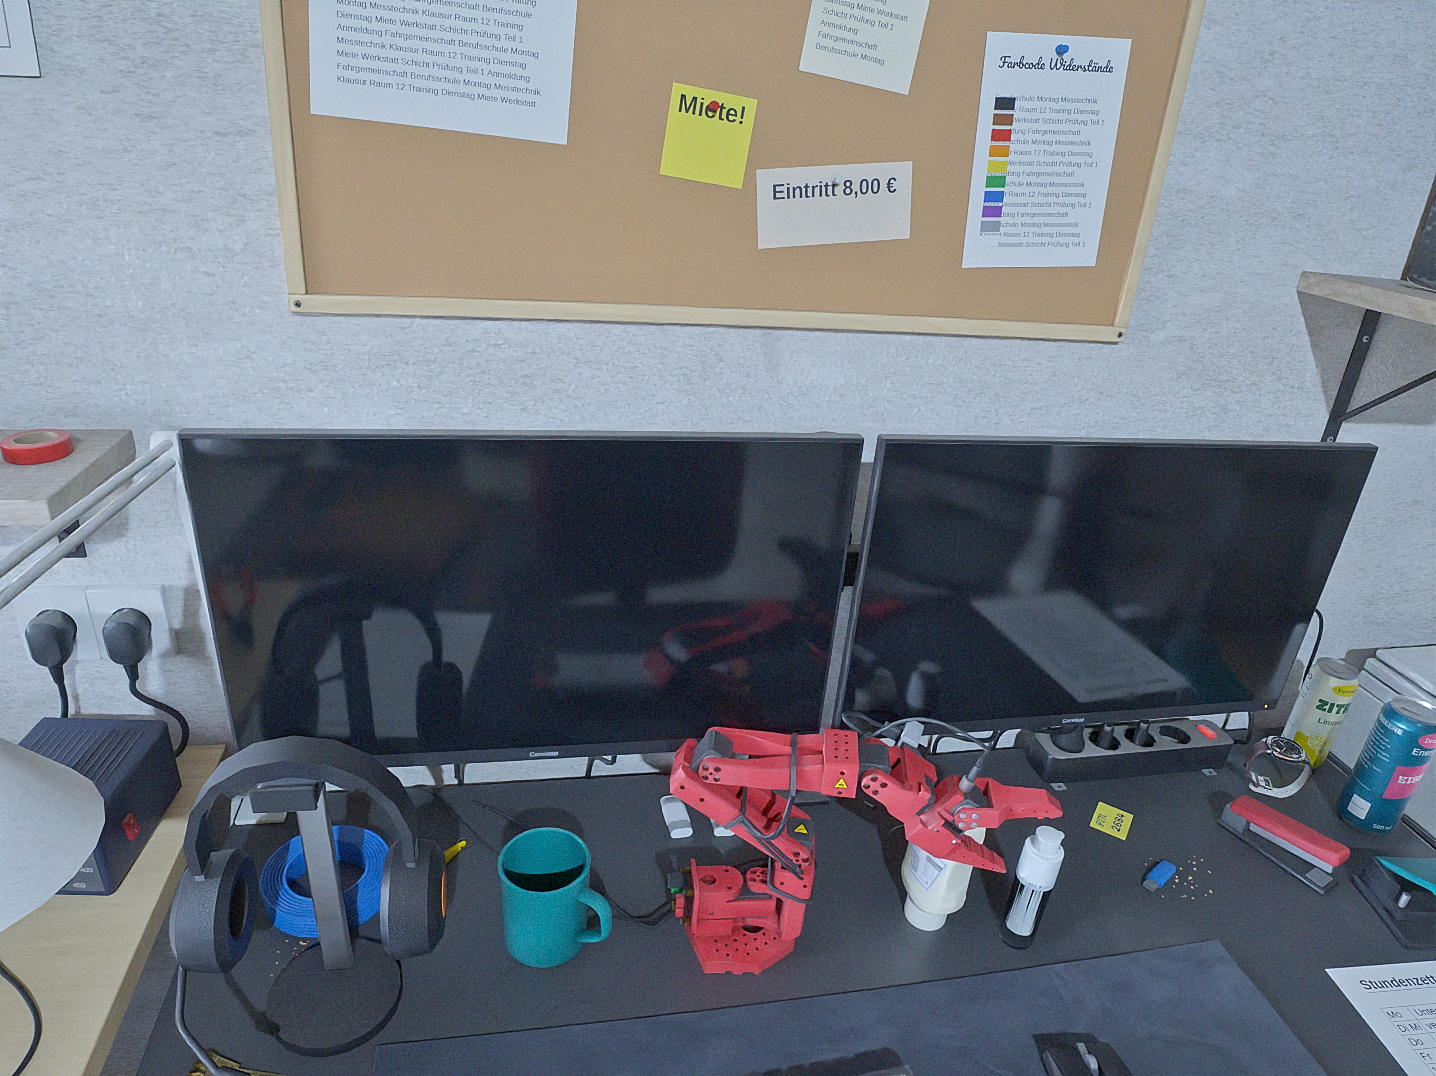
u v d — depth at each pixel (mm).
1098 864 962
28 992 658
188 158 719
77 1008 651
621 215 798
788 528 779
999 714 920
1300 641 962
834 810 1014
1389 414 1069
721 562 781
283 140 716
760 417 915
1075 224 878
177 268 753
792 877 775
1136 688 943
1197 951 856
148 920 732
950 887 825
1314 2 836
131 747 801
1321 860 934
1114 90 828
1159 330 958
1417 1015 798
